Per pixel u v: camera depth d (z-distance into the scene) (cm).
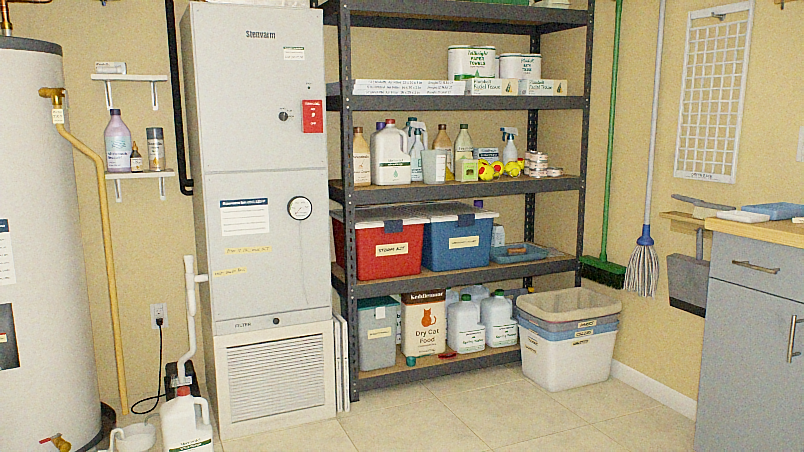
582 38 289.3
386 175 262.1
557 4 275.2
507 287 343.6
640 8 255.1
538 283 338.7
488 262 284.8
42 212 200.0
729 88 217.1
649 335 265.5
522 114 328.0
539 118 325.4
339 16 235.0
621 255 277.3
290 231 230.3
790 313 171.0
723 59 218.5
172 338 275.5
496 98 267.0
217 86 211.2
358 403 263.1
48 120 200.2
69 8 238.2
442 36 302.0
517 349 295.7
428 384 281.0
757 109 210.7
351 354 260.2
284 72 219.3
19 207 194.0
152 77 238.6
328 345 244.9
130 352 269.4
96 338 262.8
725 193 225.0
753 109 212.1
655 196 256.0
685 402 249.3
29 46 191.9
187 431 211.8
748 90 213.2
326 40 279.8
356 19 280.8
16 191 192.9
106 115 249.7
